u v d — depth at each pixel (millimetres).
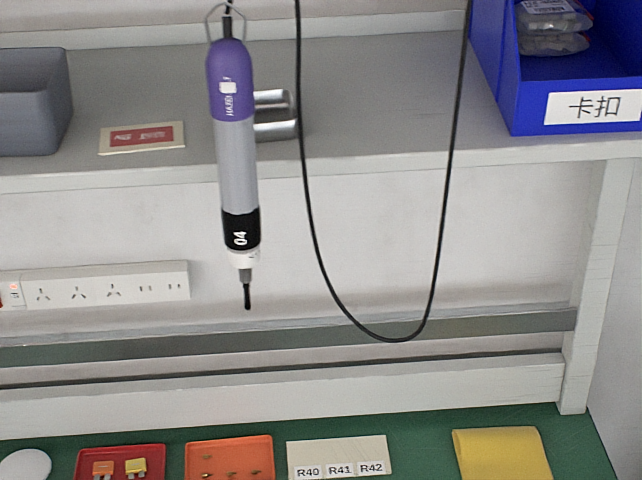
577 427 1422
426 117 921
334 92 970
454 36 1079
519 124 877
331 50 1056
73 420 1388
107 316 1385
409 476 1352
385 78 994
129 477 1352
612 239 1249
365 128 906
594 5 1068
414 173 1279
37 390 1373
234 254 823
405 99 953
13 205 1262
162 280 1316
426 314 896
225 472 1362
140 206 1278
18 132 855
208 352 1321
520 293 1417
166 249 1323
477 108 934
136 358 1318
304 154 809
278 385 1376
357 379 1381
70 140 900
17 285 1303
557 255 1380
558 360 1399
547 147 871
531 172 1291
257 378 1382
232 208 792
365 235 1333
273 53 1053
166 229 1303
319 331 1313
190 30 1069
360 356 1469
